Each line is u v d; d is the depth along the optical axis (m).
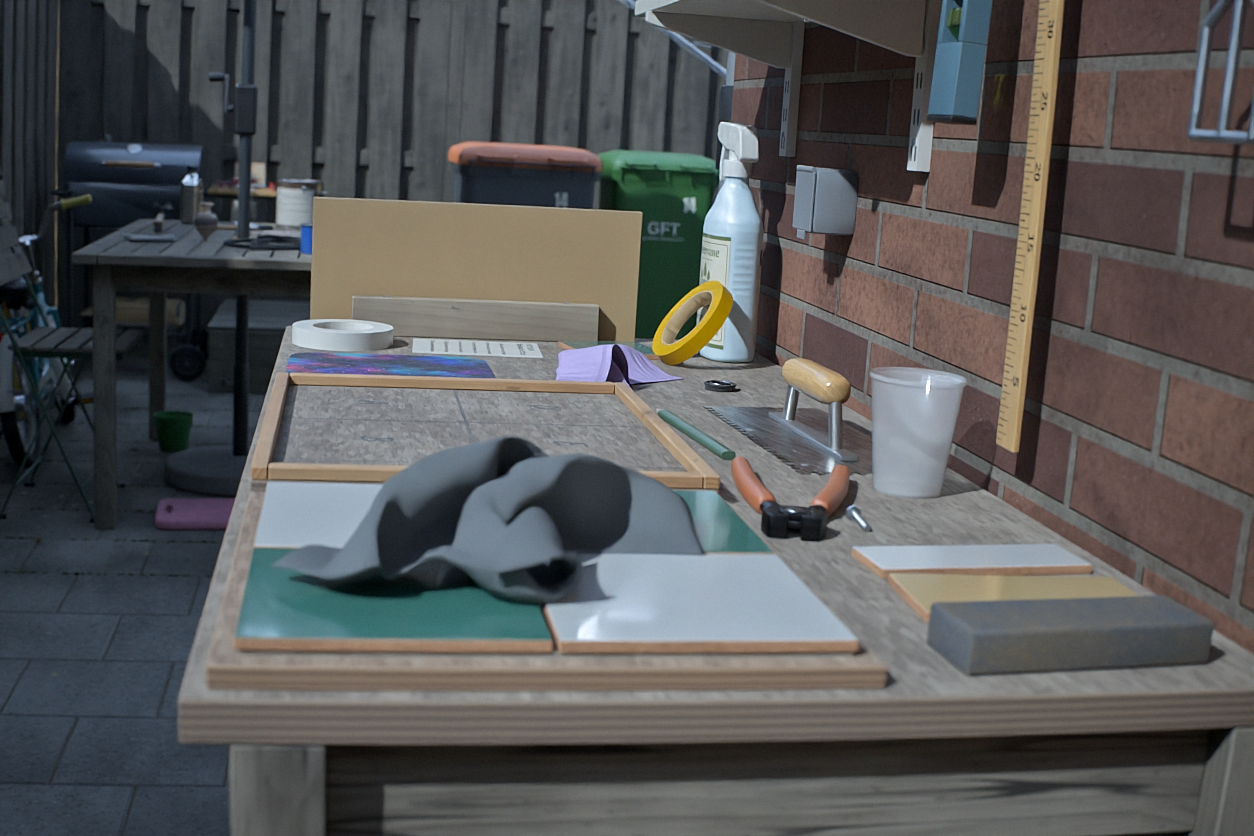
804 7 1.277
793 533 1.016
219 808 2.436
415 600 0.759
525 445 0.879
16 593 3.422
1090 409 1.021
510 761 0.720
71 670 2.982
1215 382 0.867
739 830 0.748
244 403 4.556
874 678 0.731
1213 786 0.778
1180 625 0.779
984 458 1.194
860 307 1.495
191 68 6.636
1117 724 0.747
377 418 1.254
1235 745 0.762
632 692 0.711
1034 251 1.051
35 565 3.639
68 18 6.470
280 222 4.918
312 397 1.328
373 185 6.843
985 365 1.196
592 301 1.851
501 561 0.749
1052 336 1.080
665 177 6.310
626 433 1.254
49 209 4.945
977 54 1.107
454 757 0.715
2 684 2.879
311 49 6.671
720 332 1.743
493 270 1.824
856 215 1.512
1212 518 0.866
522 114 6.882
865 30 1.289
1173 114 0.915
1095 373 1.015
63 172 6.015
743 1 1.472
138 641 3.176
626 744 0.728
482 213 1.807
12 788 2.440
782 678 0.723
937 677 0.753
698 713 0.708
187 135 6.695
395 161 6.836
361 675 0.689
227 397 5.920
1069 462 1.050
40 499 4.247
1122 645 0.773
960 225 1.250
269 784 0.682
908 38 1.297
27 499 4.237
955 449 1.253
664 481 1.068
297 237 4.596
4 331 4.342
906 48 1.298
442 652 0.708
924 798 0.761
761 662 0.727
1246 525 0.831
